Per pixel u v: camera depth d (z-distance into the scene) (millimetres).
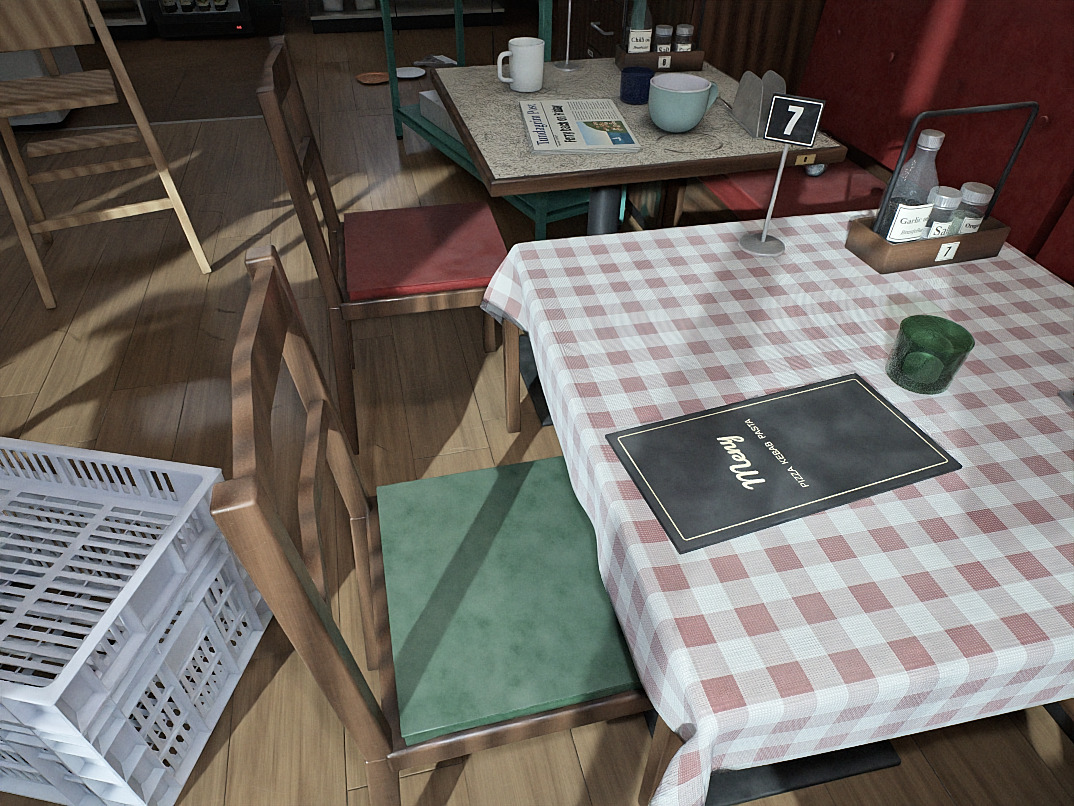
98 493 1197
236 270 2396
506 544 945
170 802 1109
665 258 984
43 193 2848
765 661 515
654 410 735
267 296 704
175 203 2221
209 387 1914
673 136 1355
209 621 1160
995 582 574
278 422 1809
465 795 1131
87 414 1824
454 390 1916
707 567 583
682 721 547
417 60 4404
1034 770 1171
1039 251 1426
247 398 575
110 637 993
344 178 2997
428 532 959
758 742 530
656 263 973
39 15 1869
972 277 953
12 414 1821
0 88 2092
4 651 1307
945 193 944
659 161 1258
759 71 2158
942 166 1643
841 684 502
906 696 519
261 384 648
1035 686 567
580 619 858
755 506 628
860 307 892
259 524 489
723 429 706
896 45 1737
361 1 4888
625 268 961
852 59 1891
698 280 939
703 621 542
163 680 1070
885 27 1768
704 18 2016
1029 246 1449
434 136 3021
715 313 878
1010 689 559
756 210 1795
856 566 585
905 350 822
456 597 881
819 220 1077
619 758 1178
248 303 685
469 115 1434
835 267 970
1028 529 618
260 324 666
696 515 619
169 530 1031
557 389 793
